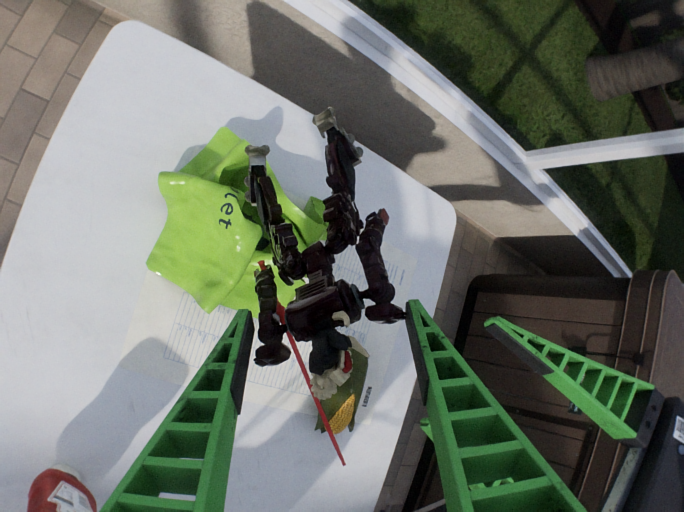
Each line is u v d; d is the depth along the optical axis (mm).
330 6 970
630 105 3608
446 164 1558
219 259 496
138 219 507
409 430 1788
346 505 686
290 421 627
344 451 683
